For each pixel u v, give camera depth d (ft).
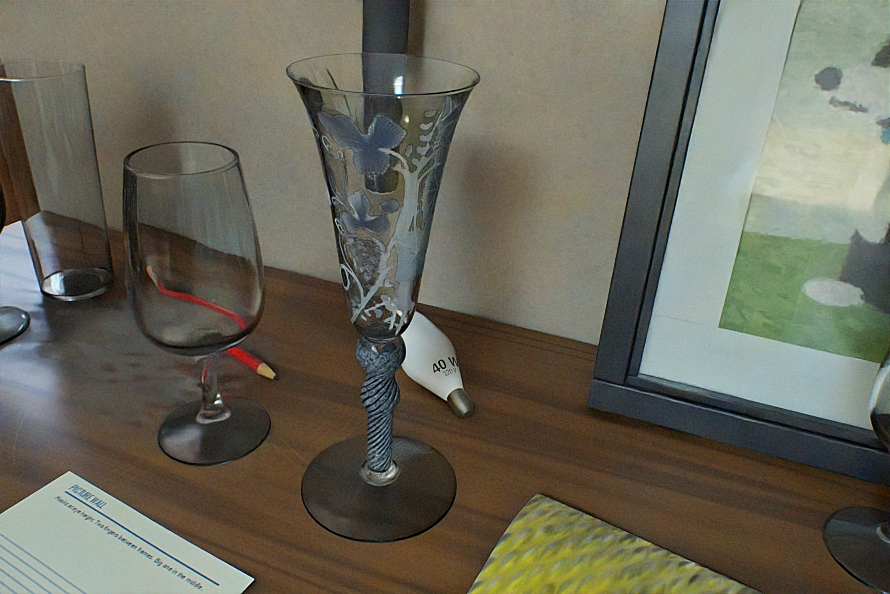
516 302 1.712
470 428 1.378
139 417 1.354
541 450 1.334
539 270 1.655
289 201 1.831
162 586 1.031
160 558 1.075
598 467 1.301
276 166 1.801
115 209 2.068
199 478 1.226
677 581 1.048
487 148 1.577
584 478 1.274
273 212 1.865
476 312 1.765
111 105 1.913
